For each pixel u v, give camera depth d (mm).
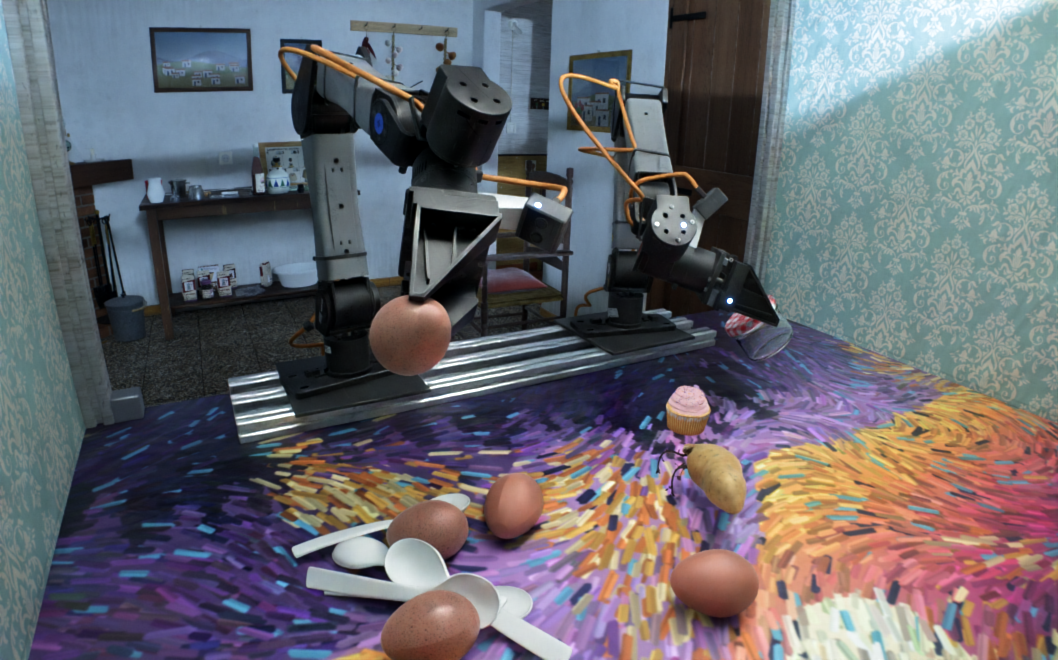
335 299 794
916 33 977
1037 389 894
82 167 3259
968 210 957
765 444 807
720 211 2643
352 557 550
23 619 424
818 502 678
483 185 4724
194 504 628
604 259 3457
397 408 856
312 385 825
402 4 4154
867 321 1169
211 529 591
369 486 686
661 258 795
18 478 477
